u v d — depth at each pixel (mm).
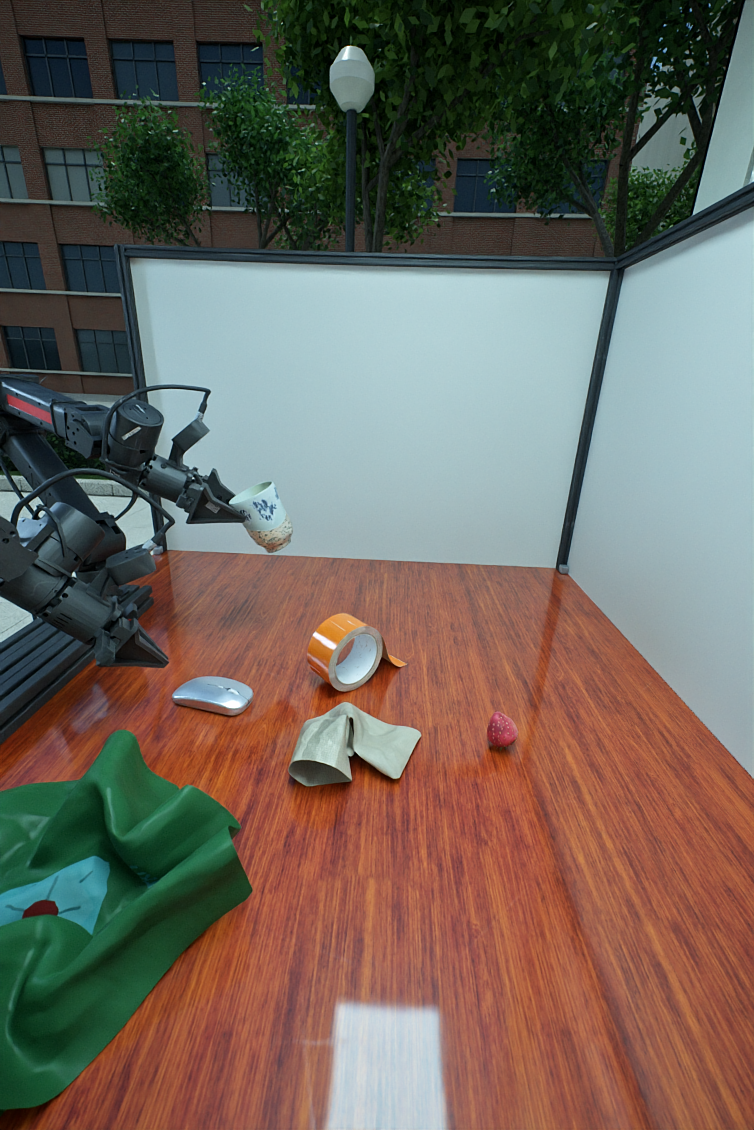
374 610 961
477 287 1009
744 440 618
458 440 1119
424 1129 303
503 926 413
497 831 498
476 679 749
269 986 368
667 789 559
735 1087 328
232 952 388
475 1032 347
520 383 1070
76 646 727
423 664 784
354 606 975
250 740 609
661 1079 329
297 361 1075
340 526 1205
